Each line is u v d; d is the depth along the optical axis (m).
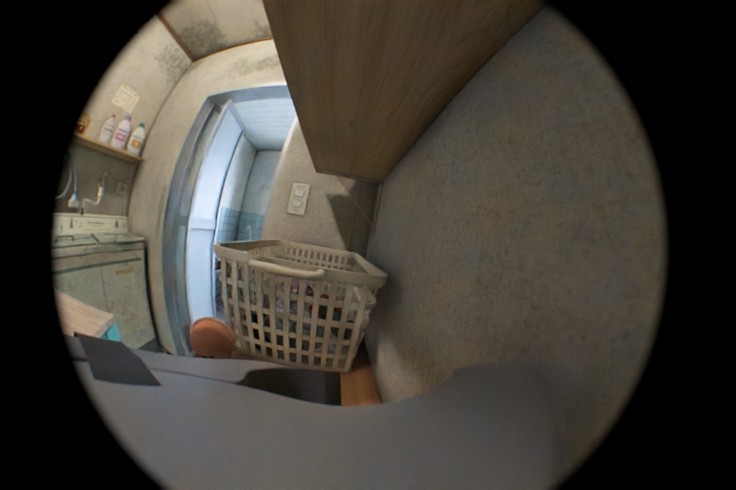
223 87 0.465
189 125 0.457
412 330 0.187
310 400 0.053
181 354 0.559
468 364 0.088
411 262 0.233
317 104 0.202
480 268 0.105
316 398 0.055
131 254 0.329
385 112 0.207
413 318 0.192
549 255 0.050
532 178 0.061
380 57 0.106
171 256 0.562
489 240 0.099
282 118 1.365
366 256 0.608
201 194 0.646
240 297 0.288
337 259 0.622
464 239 0.129
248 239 2.211
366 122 0.241
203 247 0.764
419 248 0.216
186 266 0.589
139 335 0.314
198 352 0.152
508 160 0.079
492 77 0.070
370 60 0.112
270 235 0.584
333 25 0.066
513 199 0.078
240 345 0.238
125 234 0.325
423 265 0.197
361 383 0.236
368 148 0.334
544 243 0.054
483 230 0.107
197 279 0.712
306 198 0.586
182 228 0.623
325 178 0.596
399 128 0.241
